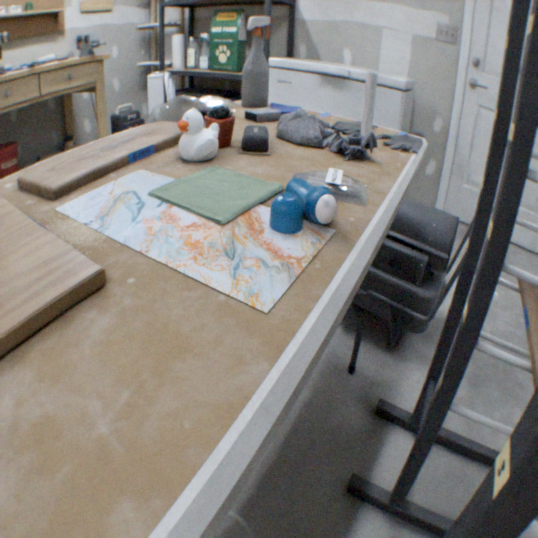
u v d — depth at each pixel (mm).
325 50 2663
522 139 442
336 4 2455
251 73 1162
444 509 901
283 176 646
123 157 660
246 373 280
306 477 1008
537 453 170
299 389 303
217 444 229
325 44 2642
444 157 2476
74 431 224
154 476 207
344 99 2171
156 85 2348
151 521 184
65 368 268
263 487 979
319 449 1085
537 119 417
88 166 609
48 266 346
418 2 2121
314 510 926
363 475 1012
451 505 908
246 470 234
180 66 3033
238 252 422
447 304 1721
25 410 230
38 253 366
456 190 2513
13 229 411
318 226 488
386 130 1099
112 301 340
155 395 257
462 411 687
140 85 3637
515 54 592
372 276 1401
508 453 206
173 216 491
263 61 1168
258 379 276
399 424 1146
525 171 457
